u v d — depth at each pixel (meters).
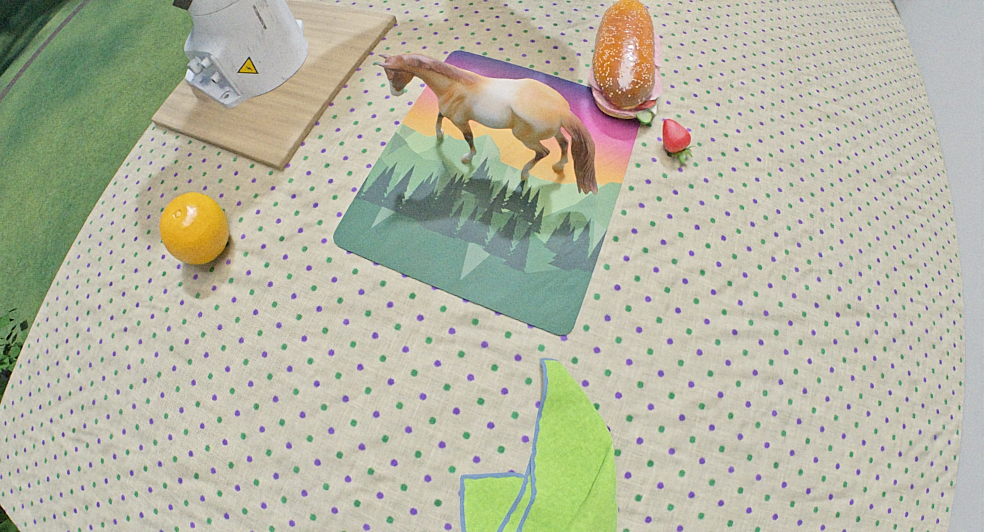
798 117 0.535
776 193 0.483
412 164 0.483
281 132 0.488
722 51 0.579
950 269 0.449
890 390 0.388
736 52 0.581
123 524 0.317
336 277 0.433
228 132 0.490
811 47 0.605
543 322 0.417
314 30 0.563
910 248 0.460
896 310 0.426
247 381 0.389
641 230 0.459
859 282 0.440
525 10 0.597
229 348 0.401
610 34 0.485
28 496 0.308
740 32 0.602
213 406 0.377
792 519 0.341
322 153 0.492
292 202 0.466
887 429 0.371
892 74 0.603
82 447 0.343
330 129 0.506
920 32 0.621
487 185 0.473
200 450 0.358
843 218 0.473
